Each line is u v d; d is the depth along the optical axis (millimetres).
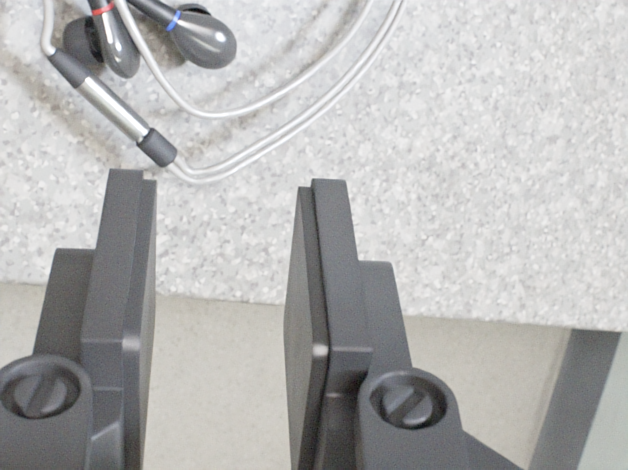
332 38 315
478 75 348
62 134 280
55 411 119
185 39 274
